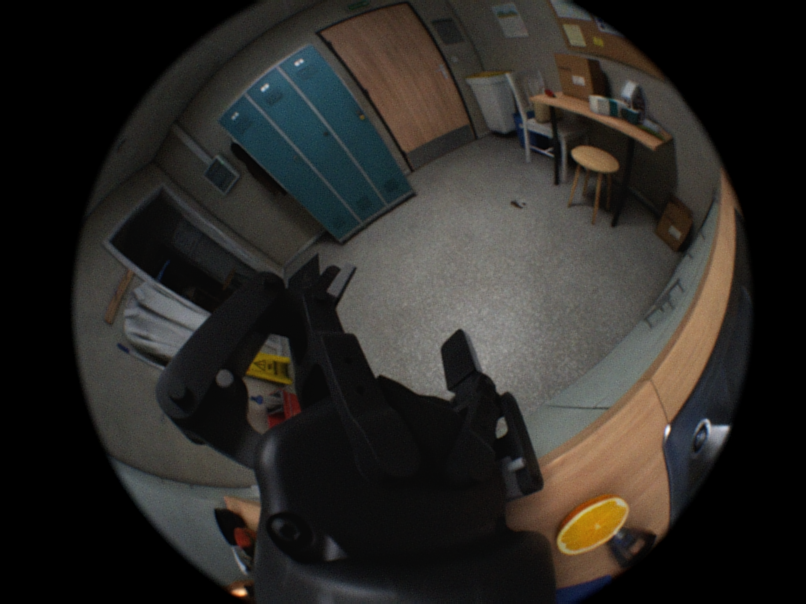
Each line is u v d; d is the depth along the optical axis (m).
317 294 0.072
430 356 1.194
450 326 1.222
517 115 1.396
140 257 1.071
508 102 1.362
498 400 0.103
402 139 1.864
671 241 0.631
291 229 2.196
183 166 0.915
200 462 0.536
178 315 0.830
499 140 1.887
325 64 0.714
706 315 0.070
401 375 1.217
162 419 0.428
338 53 0.860
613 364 0.411
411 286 1.470
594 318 0.862
